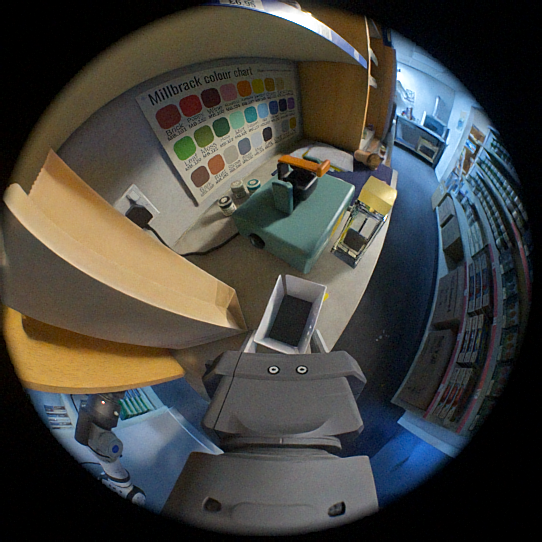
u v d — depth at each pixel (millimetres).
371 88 292
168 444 434
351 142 389
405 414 487
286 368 84
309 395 63
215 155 295
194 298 154
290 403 59
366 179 345
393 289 1003
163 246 107
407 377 589
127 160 156
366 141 450
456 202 664
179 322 106
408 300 931
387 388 689
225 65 125
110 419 91
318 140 470
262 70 174
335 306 237
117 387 86
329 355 91
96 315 54
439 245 909
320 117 370
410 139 1754
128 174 174
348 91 216
